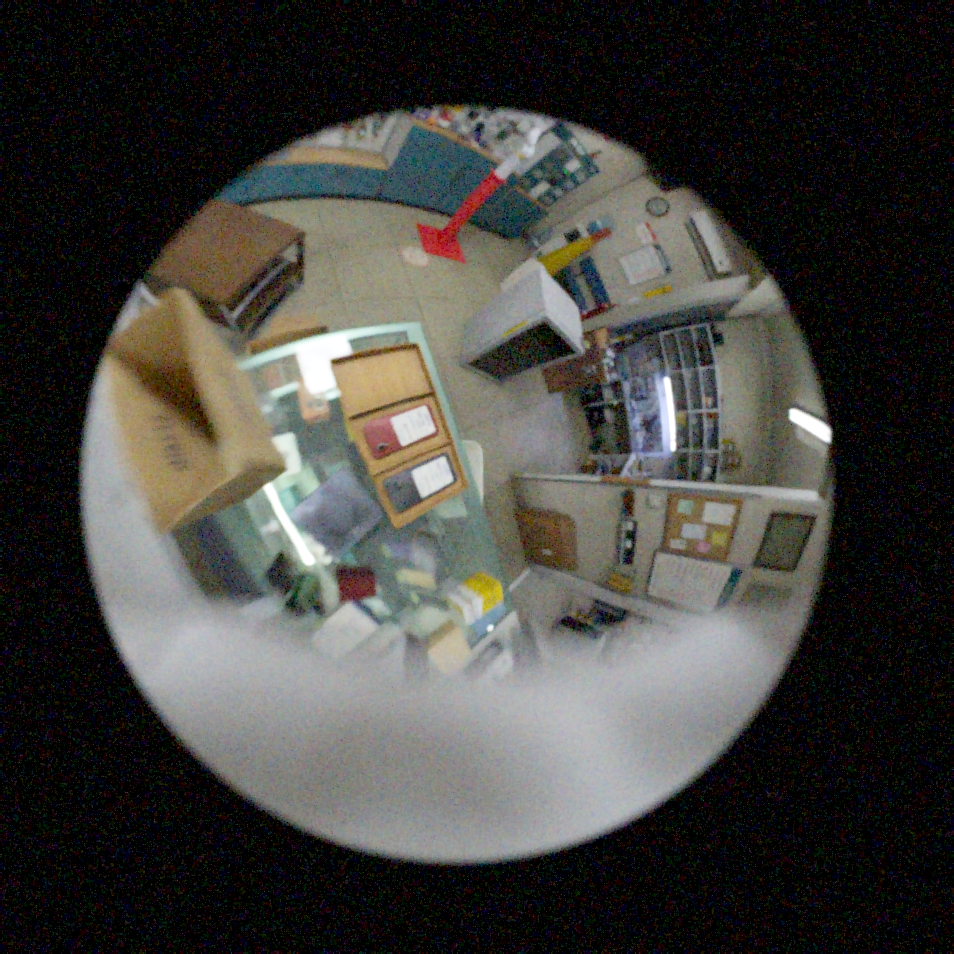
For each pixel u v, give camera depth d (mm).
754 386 942
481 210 1264
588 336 1610
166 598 152
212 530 561
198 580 650
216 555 567
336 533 326
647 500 1032
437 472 465
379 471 387
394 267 1167
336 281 966
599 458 2899
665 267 1132
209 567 705
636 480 1084
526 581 2310
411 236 1177
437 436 471
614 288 1829
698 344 1288
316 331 684
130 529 113
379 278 1125
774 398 729
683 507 832
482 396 1742
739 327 804
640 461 2675
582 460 2924
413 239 1194
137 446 63
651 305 1009
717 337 1062
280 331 742
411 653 75
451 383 1560
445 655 476
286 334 597
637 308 1117
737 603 558
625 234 1200
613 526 1306
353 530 342
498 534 1959
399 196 901
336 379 324
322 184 505
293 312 864
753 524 477
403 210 1065
